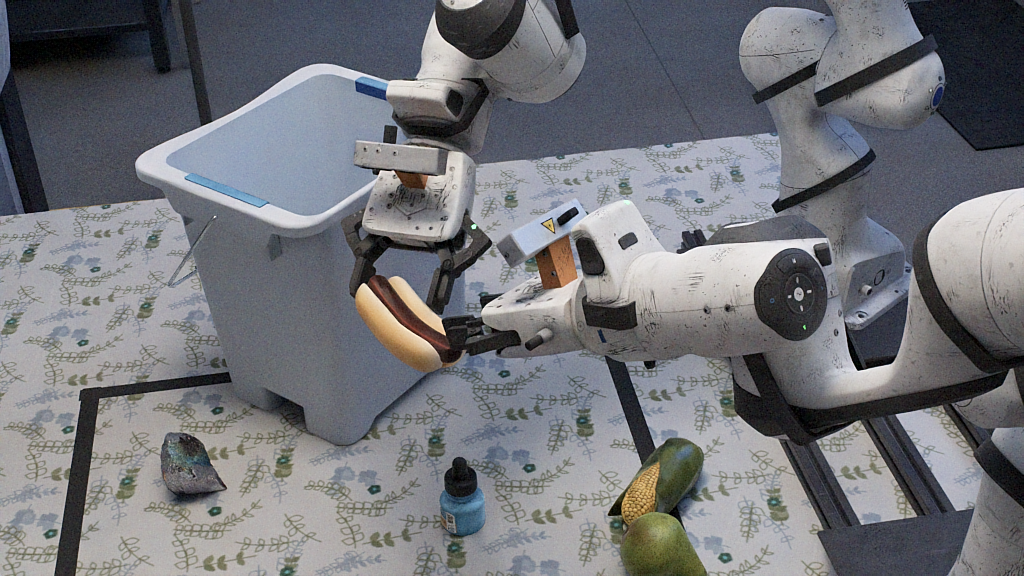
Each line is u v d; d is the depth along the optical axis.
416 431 1.626
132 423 1.654
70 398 1.699
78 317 1.847
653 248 1.088
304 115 1.689
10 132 3.104
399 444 1.607
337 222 1.426
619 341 1.062
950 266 0.869
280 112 1.653
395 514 1.508
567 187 2.103
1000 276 0.833
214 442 1.620
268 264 1.483
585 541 1.464
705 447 1.586
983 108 3.832
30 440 1.633
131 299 1.880
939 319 0.883
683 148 2.198
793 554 1.439
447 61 1.358
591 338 1.105
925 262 0.889
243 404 1.679
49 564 1.459
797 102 1.592
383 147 1.285
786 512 1.492
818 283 0.994
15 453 1.614
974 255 0.851
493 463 1.574
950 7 4.438
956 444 1.577
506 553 1.453
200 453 1.542
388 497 1.531
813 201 1.638
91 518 1.517
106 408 1.680
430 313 1.304
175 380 1.723
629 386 1.685
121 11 4.177
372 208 1.341
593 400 1.665
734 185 2.093
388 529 1.488
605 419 1.634
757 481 1.535
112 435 1.636
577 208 1.149
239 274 1.530
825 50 1.542
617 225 1.072
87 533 1.497
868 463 1.554
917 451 1.524
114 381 1.725
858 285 1.710
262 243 1.424
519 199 2.077
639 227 1.087
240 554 1.463
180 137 1.557
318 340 1.506
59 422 1.660
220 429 1.640
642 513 1.444
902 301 1.759
